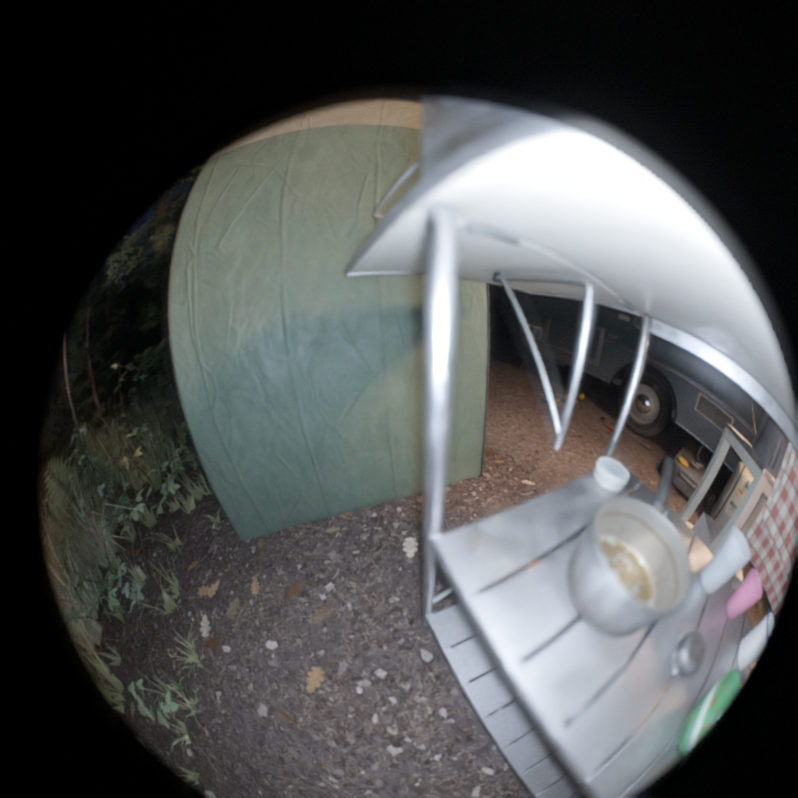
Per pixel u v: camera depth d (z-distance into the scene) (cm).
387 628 57.9
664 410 122.7
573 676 14.9
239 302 39.0
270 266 37.2
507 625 20.7
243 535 74.5
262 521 76.3
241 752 17.9
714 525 37.1
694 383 83.6
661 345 100.9
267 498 73.7
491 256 23.0
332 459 77.0
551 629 19.6
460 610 50.5
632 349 129.4
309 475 76.7
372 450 81.0
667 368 104.0
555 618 20.5
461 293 60.7
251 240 28.8
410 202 9.3
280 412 62.4
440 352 17.1
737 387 42.3
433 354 17.4
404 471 90.6
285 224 30.0
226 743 18.0
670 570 17.3
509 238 14.0
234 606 56.5
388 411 76.1
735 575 19.6
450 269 13.0
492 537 29.8
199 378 43.5
